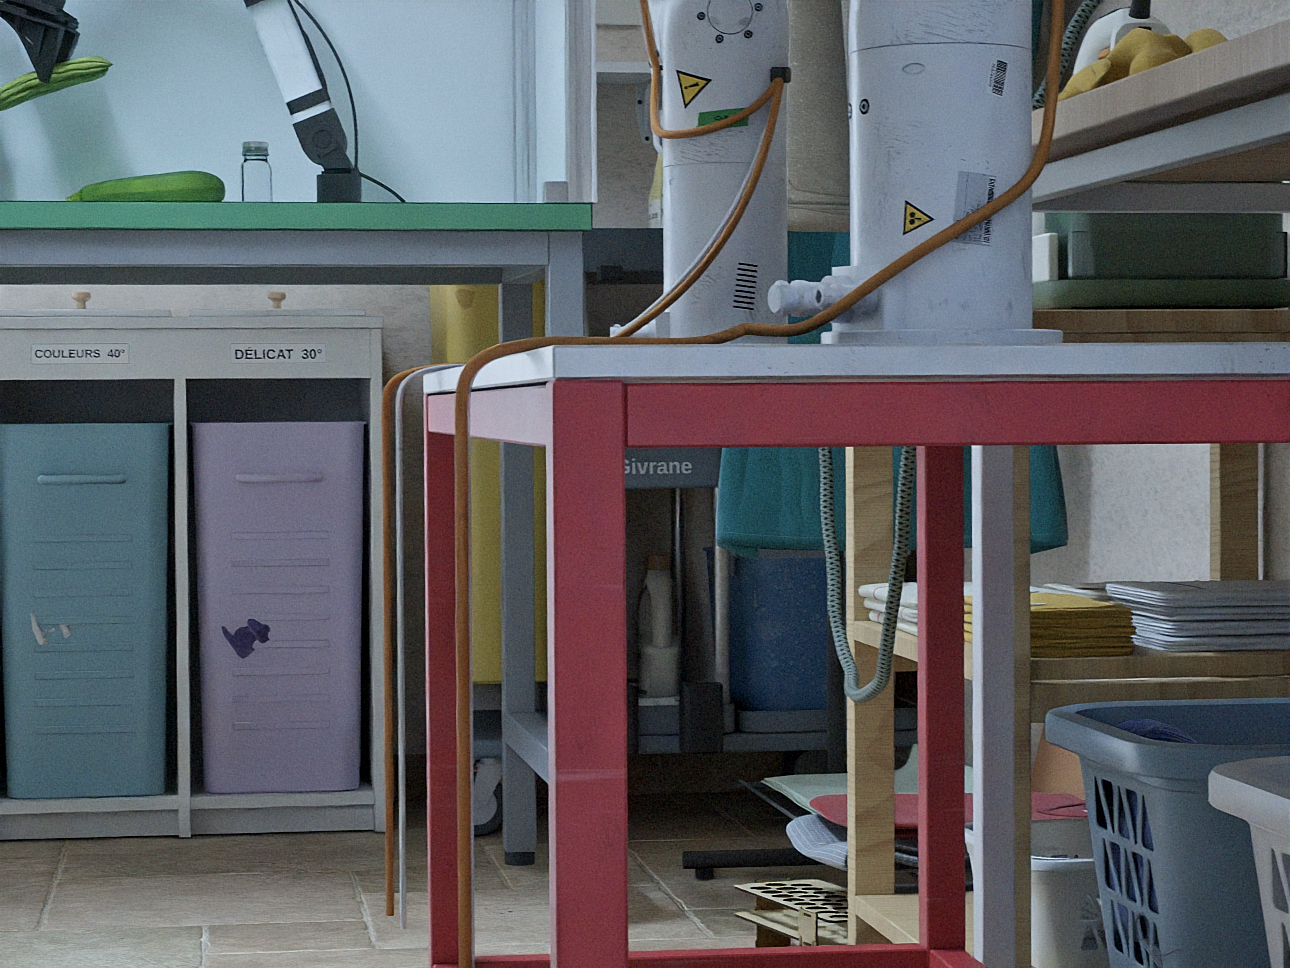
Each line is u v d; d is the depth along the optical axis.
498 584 4.542
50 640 4.536
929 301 1.508
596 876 1.353
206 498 4.563
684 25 2.226
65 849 4.464
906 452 2.749
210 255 3.648
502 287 4.244
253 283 4.189
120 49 4.204
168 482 4.603
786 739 4.572
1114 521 3.745
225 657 4.576
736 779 5.052
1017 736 2.615
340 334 4.569
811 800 3.506
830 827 3.476
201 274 4.176
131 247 3.633
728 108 2.228
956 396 1.370
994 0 1.509
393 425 4.964
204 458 4.561
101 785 4.557
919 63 1.506
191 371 4.537
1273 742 2.527
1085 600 2.767
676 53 2.235
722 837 4.534
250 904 3.950
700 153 2.233
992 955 2.545
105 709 4.553
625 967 1.355
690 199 2.239
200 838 4.563
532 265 3.712
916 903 3.082
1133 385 1.380
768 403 1.359
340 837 4.563
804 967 2.456
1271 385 1.389
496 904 3.936
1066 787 3.837
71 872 4.234
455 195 4.284
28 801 4.524
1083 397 1.378
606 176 5.006
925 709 2.465
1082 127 2.126
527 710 4.264
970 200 1.507
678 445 1.354
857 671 2.998
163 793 4.608
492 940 3.669
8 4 4.040
